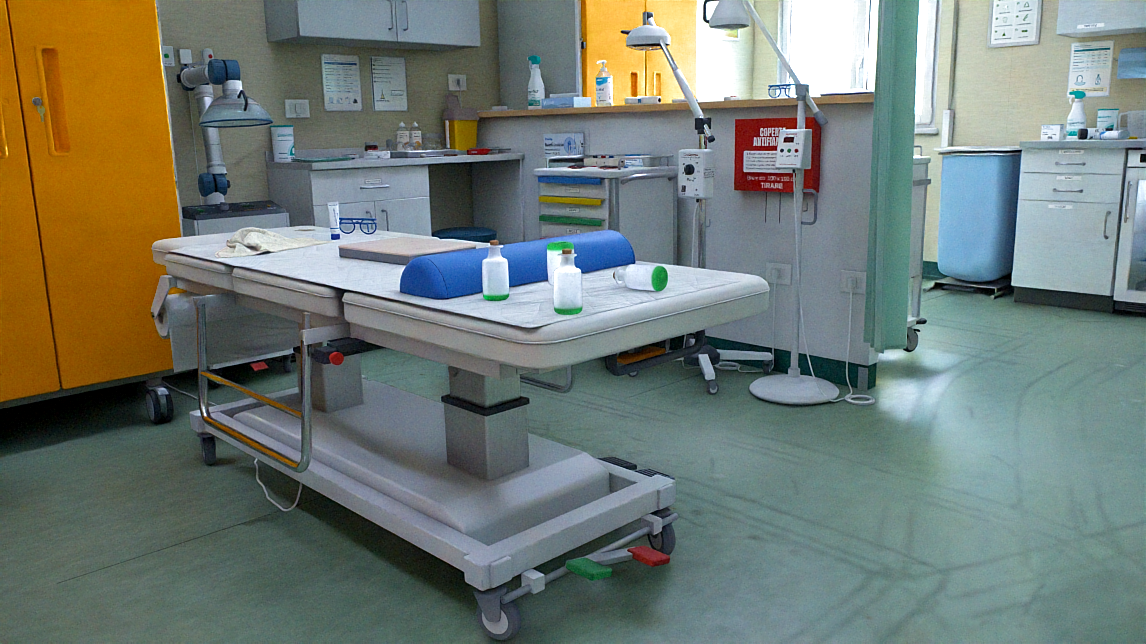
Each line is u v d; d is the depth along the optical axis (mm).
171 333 2833
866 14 6033
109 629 1898
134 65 3043
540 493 2080
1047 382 3524
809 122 3408
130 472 2788
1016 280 5011
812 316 3590
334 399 2649
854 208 3387
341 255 2364
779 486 2569
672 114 3941
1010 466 2679
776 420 3143
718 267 3889
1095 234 4690
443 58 4775
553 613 1922
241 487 2649
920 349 4077
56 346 2990
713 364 3650
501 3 4879
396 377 3804
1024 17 5308
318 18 3926
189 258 2477
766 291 1890
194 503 2541
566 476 2160
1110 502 2414
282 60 4158
